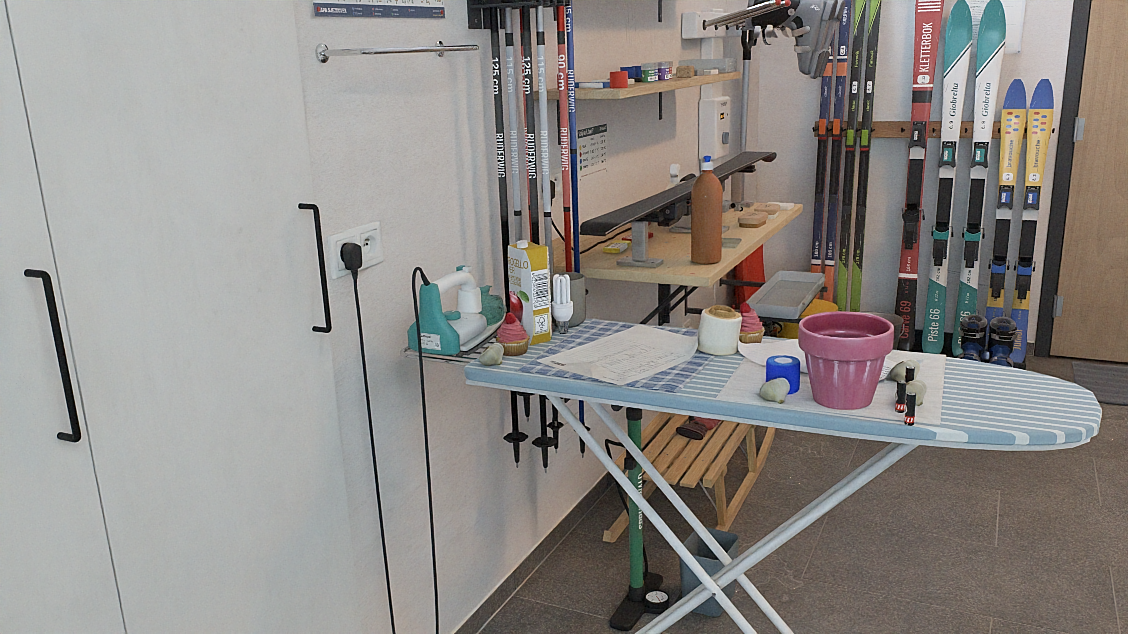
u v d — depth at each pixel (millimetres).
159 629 1408
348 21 1703
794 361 1530
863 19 4074
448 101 2025
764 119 4426
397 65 1849
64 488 1241
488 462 2336
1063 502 2885
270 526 1608
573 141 2295
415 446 2031
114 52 1249
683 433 2904
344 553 1804
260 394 1557
